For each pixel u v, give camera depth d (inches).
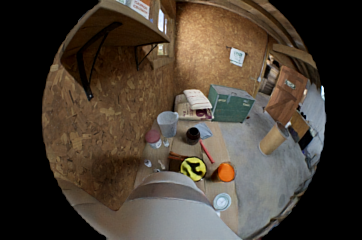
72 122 2.68
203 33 41.26
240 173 37.43
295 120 50.17
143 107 18.42
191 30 40.24
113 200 5.02
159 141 18.11
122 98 10.55
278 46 22.59
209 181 13.34
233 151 50.20
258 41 33.73
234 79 64.24
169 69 44.53
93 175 3.93
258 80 58.48
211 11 25.96
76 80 2.53
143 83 16.98
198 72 63.49
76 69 2.10
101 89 6.18
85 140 4.13
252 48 40.82
